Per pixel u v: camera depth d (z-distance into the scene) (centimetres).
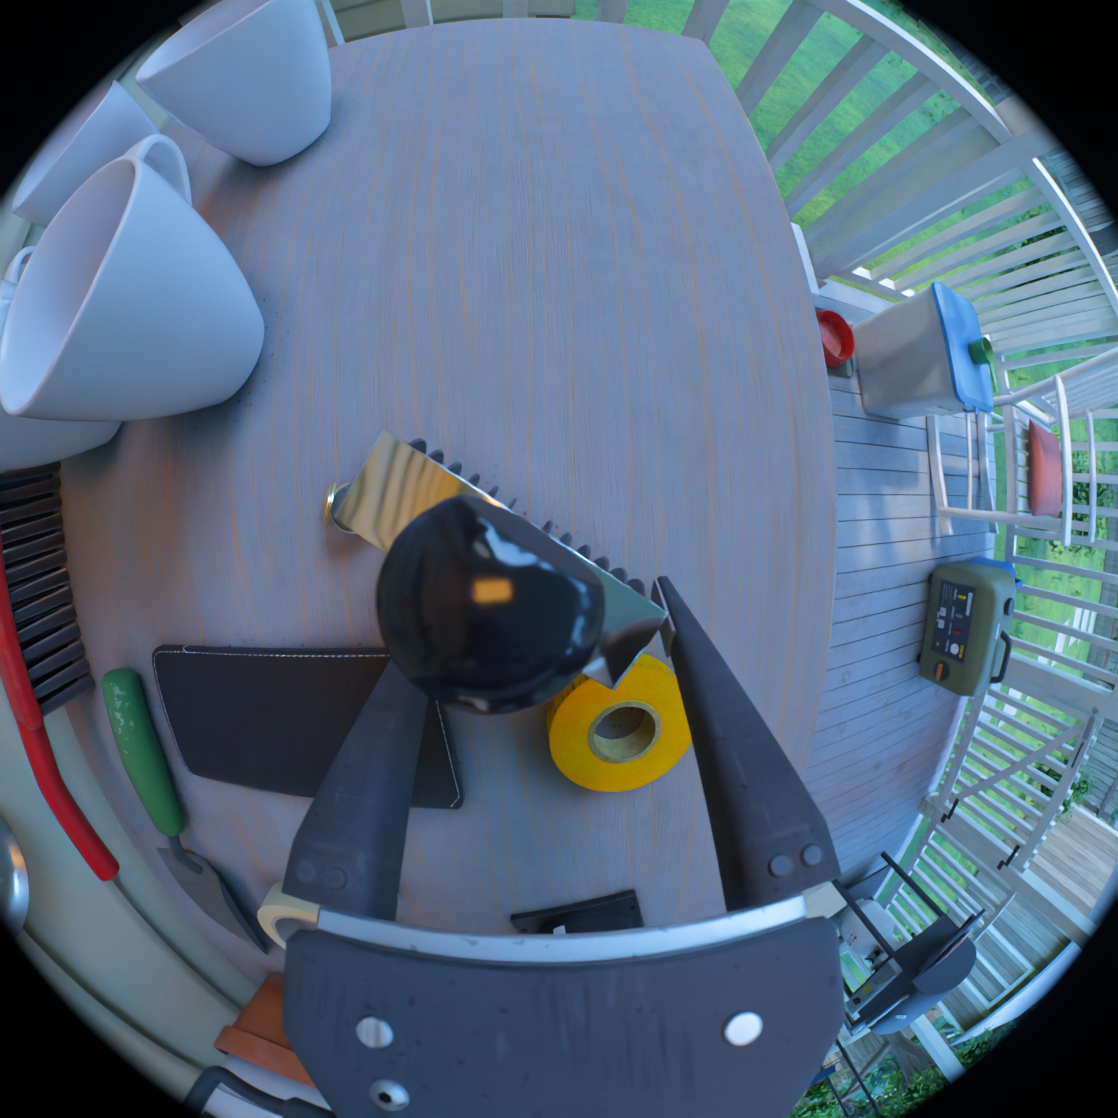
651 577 15.9
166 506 13.6
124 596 13.9
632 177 13.1
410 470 9.0
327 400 13.8
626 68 11.5
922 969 60.1
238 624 14.8
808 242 73.6
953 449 111.5
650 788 17.5
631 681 14.8
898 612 118.4
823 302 99.0
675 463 15.3
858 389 104.4
